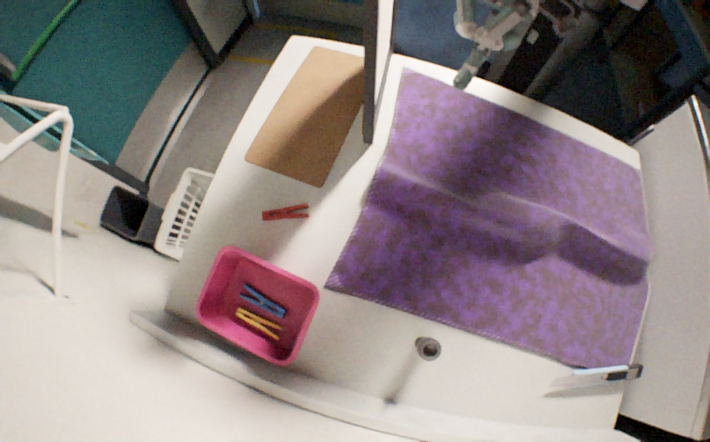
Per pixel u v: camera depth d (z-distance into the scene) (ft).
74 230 2.274
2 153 0.485
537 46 2.922
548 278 1.351
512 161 1.526
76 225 2.595
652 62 4.798
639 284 1.323
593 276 1.344
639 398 1.083
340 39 5.541
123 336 0.893
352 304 1.341
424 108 1.613
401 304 1.330
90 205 3.340
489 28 0.785
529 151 1.548
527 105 1.651
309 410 0.991
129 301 1.314
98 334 0.786
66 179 2.801
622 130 4.581
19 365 0.371
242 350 1.265
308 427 0.848
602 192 1.483
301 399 0.990
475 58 0.983
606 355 1.224
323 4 5.190
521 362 1.251
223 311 1.308
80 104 2.799
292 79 1.671
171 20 3.794
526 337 1.275
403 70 1.692
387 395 1.225
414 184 1.374
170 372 0.830
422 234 1.414
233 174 1.517
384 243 1.405
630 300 1.300
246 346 1.102
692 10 2.562
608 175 1.516
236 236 1.426
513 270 1.363
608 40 5.194
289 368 1.258
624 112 4.543
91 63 2.717
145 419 0.519
